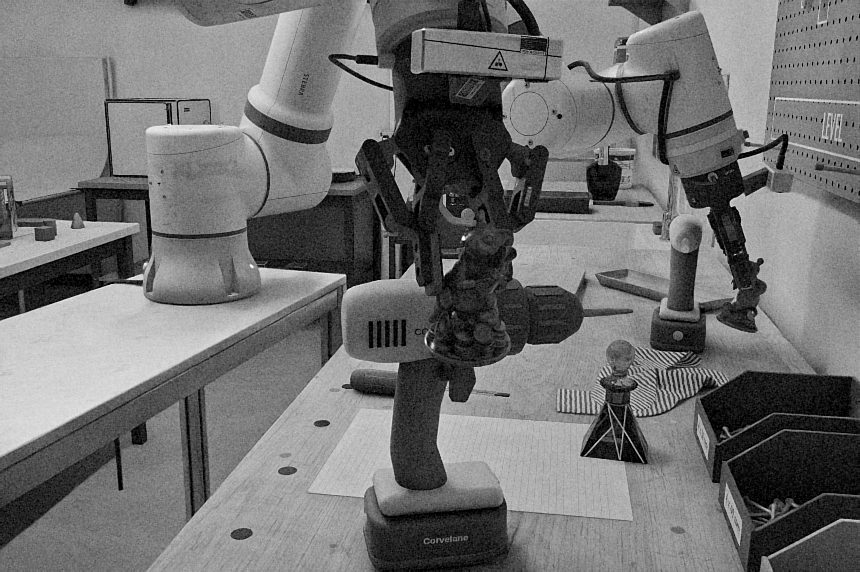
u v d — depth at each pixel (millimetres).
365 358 618
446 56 485
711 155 1057
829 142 1083
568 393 1023
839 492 743
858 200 968
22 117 5025
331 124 1484
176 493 2640
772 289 1426
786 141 1061
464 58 489
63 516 2494
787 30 1317
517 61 499
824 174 1098
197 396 1728
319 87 1418
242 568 652
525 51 498
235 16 637
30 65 4941
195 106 4680
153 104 4483
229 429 3132
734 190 1079
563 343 1230
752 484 754
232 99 4889
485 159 556
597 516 734
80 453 919
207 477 1790
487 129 569
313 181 1533
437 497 645
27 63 4941
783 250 1368
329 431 911
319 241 5005
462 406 985
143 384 1014
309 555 671
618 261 1812
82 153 4991
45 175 4943
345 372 1098
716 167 1067
